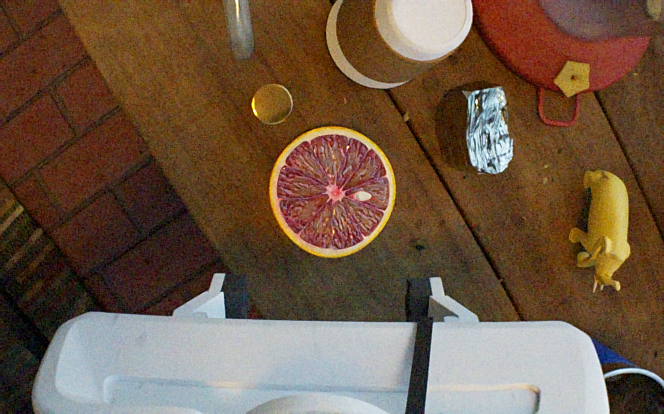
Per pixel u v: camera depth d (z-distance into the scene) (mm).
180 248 1215
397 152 434
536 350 237
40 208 1165
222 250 425
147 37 400
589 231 433
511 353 236
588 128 452
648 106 458
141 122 407
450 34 321
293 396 197
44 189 1164
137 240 1203
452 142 418
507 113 407
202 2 403
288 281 434
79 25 392
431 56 327
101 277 1201
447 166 440
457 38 321
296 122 421
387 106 429
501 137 409
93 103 1157
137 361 228
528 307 462
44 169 1157
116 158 1176
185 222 1211
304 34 415
